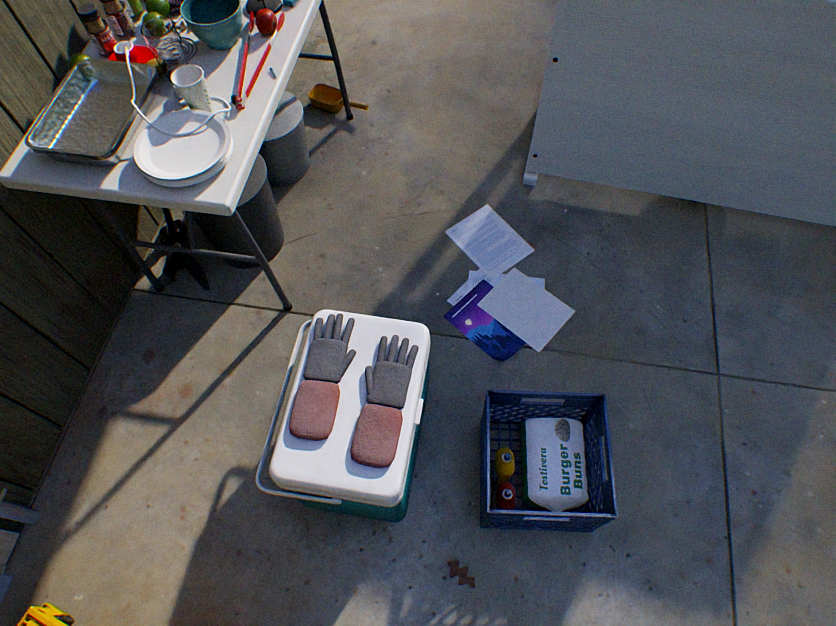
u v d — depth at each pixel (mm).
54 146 1430
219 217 1850
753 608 1604
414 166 2385
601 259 2162
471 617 1600
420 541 1696
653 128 1970
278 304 2079
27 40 1496
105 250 1936
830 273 2128
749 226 2232
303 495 1477
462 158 2404
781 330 2017
